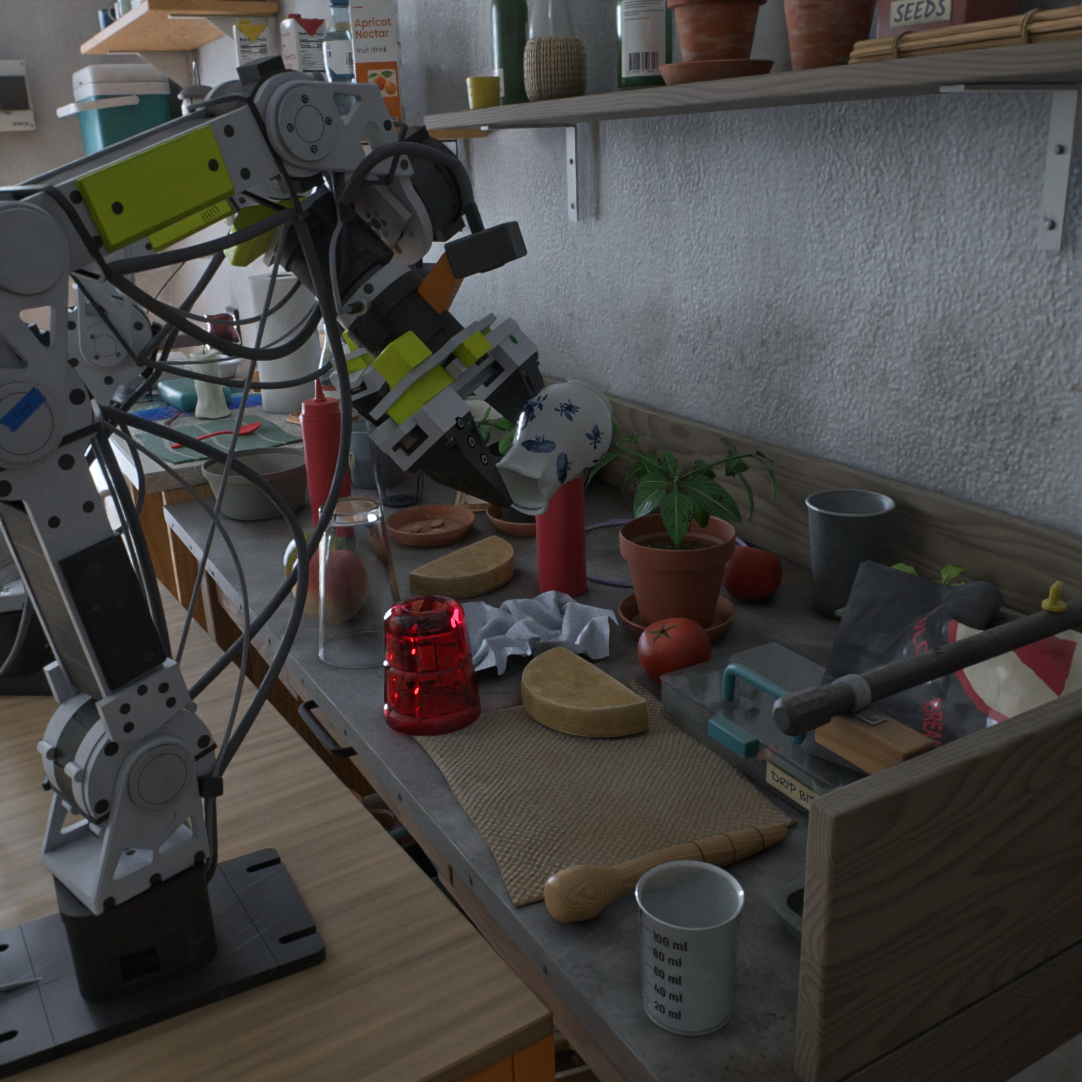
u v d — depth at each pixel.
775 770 0.783
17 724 1.015
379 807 1.782
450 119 1.458
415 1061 0.617
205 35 2.785
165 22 2.504
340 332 1.107
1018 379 0.974
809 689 0.556
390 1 1.655
